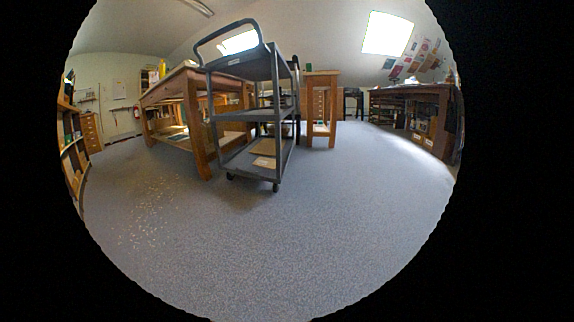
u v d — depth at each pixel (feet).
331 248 0.780
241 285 0.456
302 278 0.492
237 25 1.094
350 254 0.584
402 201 0.836
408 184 1.052
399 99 4.572
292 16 5.148
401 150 2.300
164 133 4.407
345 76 8.536
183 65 1.783
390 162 2.016
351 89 7.893
